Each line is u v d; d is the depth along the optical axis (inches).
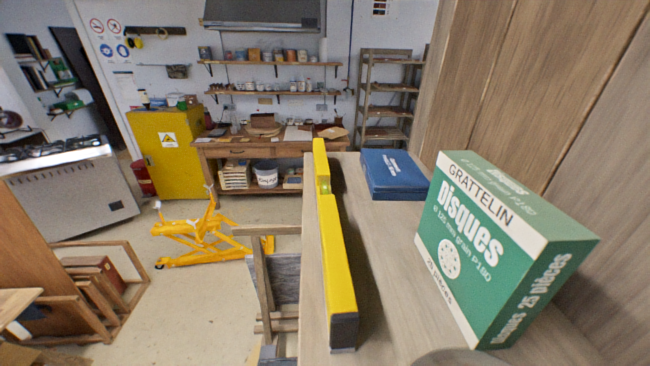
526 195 7.00
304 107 113.89
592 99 8.35
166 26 93.81
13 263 49.21
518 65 11.28
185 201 115.11
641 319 7.14
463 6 15.17
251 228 42.93
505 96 12.07
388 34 100.72
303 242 12.36
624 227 7.52
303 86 104.51
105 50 96.31
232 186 111.55
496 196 6.96
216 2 80.55
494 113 12.82
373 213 14.58
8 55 98.37
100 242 65.00
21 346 42.82
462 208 8.45
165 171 105.80
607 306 7.99
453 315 9.12
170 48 97.70
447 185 9.37
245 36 97.47
